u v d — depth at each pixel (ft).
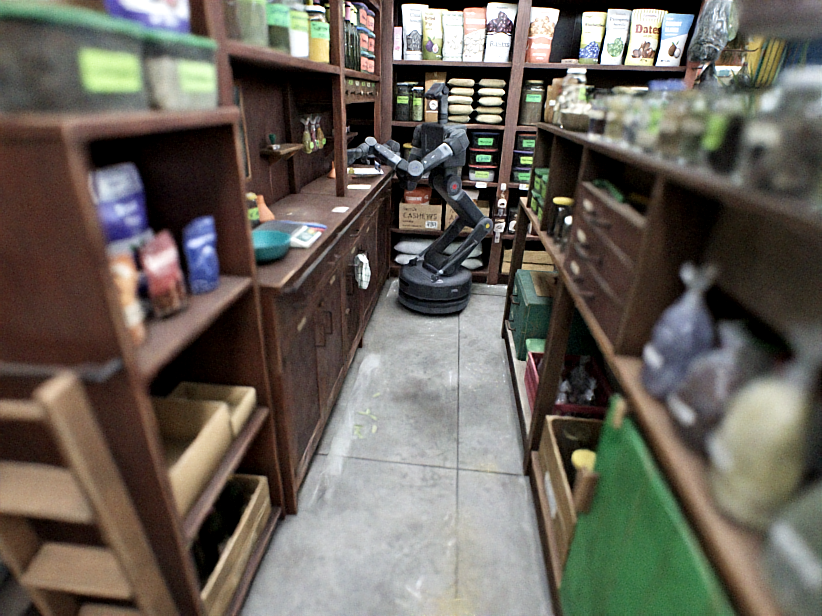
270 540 4.993
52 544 3.035
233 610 4.093
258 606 4.352
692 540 2.118
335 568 4.721
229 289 3.661
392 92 10.365
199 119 2.870
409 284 9.983
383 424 6.799
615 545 2.919
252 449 4.801
